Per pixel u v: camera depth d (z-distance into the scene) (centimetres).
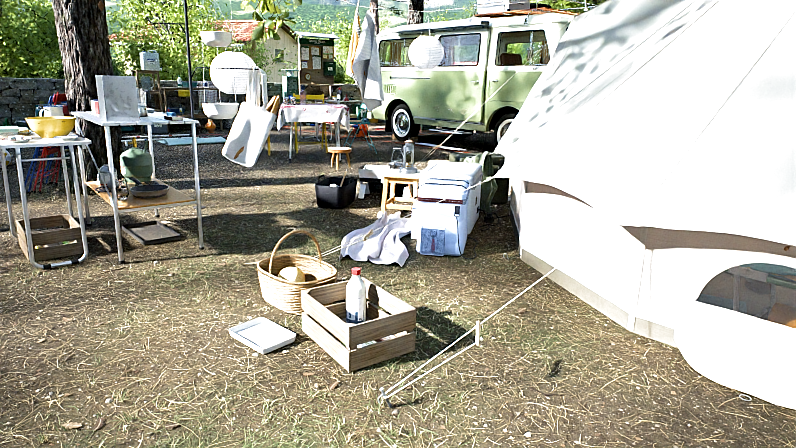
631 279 229.9
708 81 249.3
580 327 234.7
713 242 203.5
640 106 273.9
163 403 173.9
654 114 260.8
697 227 195.7
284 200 465.5
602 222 248.2
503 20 732.2
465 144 908.9
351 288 223.2
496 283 284.9
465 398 180.7
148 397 176.9
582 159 273.0
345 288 233.1
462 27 776.9
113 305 246.3
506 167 319.5
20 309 239.8
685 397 184.3
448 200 317.9
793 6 239.7
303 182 548.7
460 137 1012.8
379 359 201.2
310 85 1173.3
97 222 382.1
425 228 320.0
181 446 154.0
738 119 219.5
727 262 201.4
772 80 223.1
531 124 408.8
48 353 202.6
